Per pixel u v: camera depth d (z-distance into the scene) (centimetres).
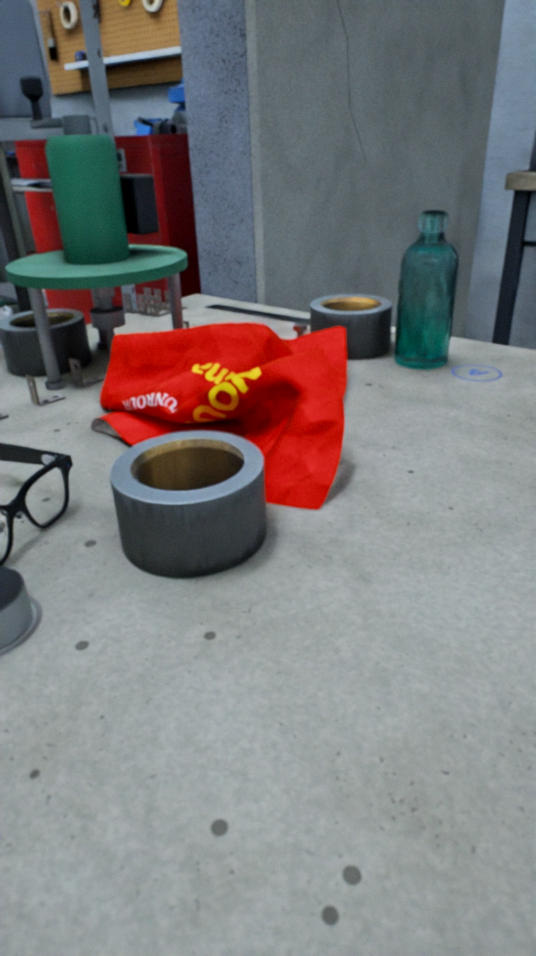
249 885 23.1
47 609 37.1
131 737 29.0
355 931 21.6
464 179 154.6
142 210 68.1
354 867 23.5
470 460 51.7
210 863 23.8
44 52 354.7
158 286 127.4
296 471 48.1
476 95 146.8
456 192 153.2
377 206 127.4
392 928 21.7
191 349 60.2
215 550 38.5
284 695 30.8
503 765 27.1
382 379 69.1
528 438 55.0
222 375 58.2
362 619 35.4
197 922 22.1
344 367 67.7
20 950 21.5
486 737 28.3
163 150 116.0
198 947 21.4
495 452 52.8
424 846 24.1
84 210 64.1
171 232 123.0
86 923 22.2
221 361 58.8
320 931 21.7
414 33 120.0
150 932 21.8
